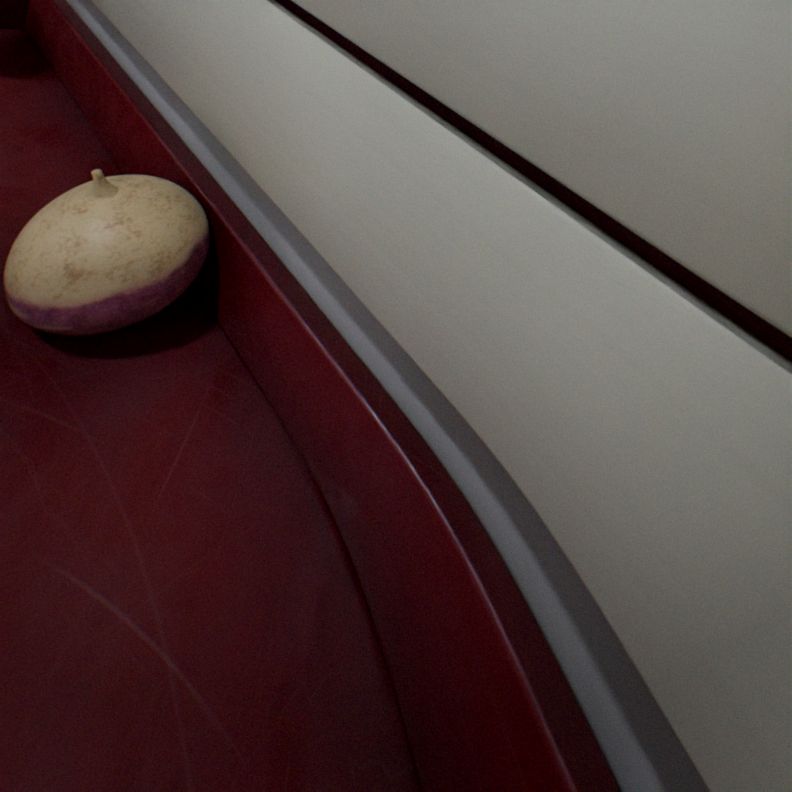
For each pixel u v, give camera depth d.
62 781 0.185
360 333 0.241
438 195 0.185
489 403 0.173
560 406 0.157
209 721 0.194
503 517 0.195
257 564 0.214
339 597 0.217
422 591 0.201
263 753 0.195
